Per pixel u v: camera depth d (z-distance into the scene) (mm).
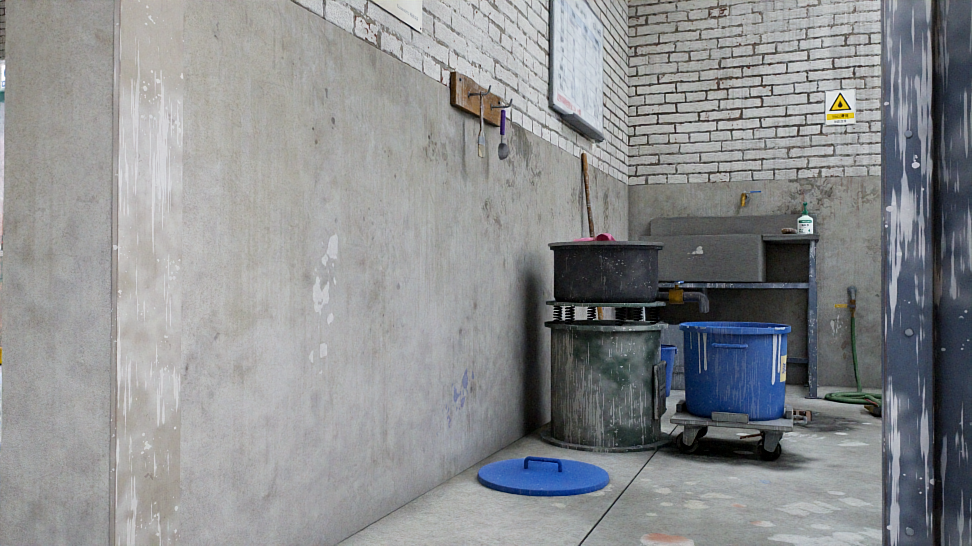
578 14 3767
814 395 4064
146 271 1143
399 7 2105
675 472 2507
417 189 2209
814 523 1991
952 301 868
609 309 4463
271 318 1595
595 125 4081
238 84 1502
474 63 2608
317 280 1748
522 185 3053
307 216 1712
